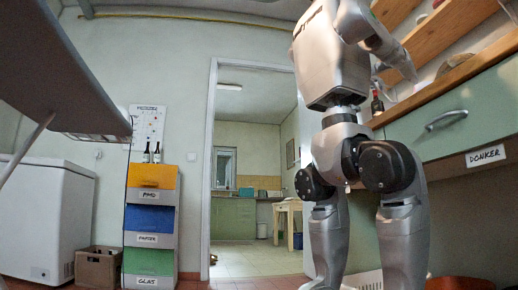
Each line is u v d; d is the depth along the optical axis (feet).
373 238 3.698
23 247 3.561
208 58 7.875
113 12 7.610
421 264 1.184
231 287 5.548
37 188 3.957
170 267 5.107
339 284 1.806
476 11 2.207
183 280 5.913
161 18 7.937
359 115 3.640
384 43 1.374
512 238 1.908
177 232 6.096
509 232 1.963
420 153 1.892
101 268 4.446
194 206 6.573
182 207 6.494
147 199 5.355
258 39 8.517
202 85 7.571
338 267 1.832
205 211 6.564
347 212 1.968
